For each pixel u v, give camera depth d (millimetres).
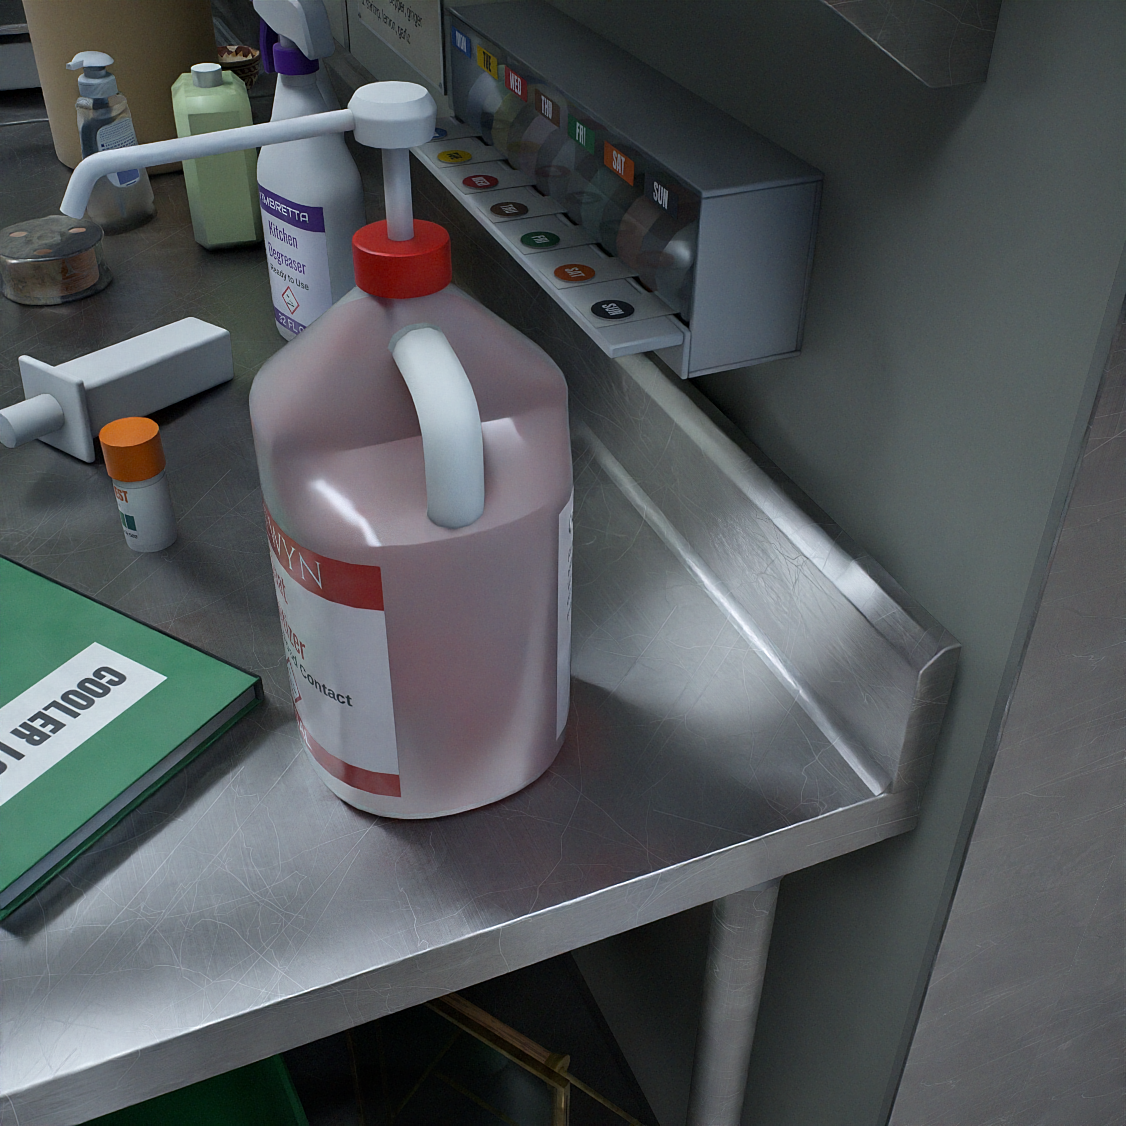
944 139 610
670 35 827
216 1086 1174
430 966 641
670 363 753
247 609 843
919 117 623
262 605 847
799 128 718
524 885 667
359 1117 1194
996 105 573
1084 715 692
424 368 573
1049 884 786
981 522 650
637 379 912
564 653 694
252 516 928
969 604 674
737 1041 902
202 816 701
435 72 1258
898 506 713
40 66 1420
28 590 827
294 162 1024
